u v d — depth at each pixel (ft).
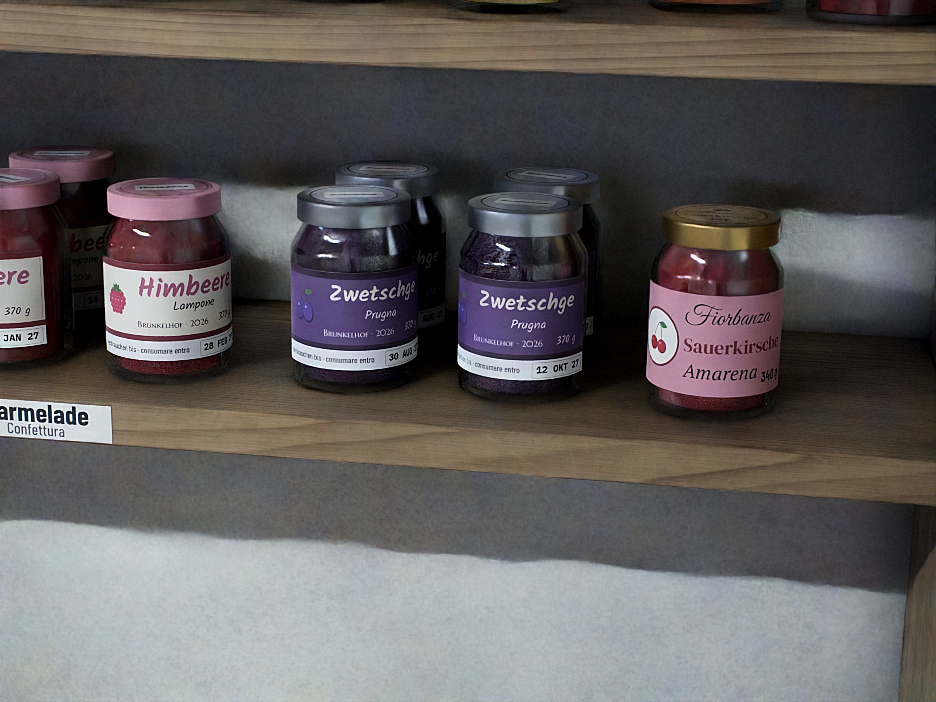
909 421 3.278
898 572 3.996
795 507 3.996
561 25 2.983
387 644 4.263
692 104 3.795
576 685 4.207
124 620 4.368
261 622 4.305
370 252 3.320
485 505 4.124
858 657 4.066
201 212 3.374
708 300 3.186
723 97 3.780
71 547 4.339
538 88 3.842
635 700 4.191
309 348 3.378
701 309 3.195
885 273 3.821
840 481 3.111
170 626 4.351
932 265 3.799
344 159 3.959
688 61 2.962
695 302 3.196
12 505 4.336
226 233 4.054
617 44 2.975
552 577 4.143
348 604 4.252
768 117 3.775
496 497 4.114
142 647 4.380
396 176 3.580
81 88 4.020
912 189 3.764
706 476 3.151
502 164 3.901
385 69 3.889
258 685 4.353
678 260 3.229
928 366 3.626
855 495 3.113
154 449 4.231
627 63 2.980
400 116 3.911
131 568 4.327
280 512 4.218
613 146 3.848
